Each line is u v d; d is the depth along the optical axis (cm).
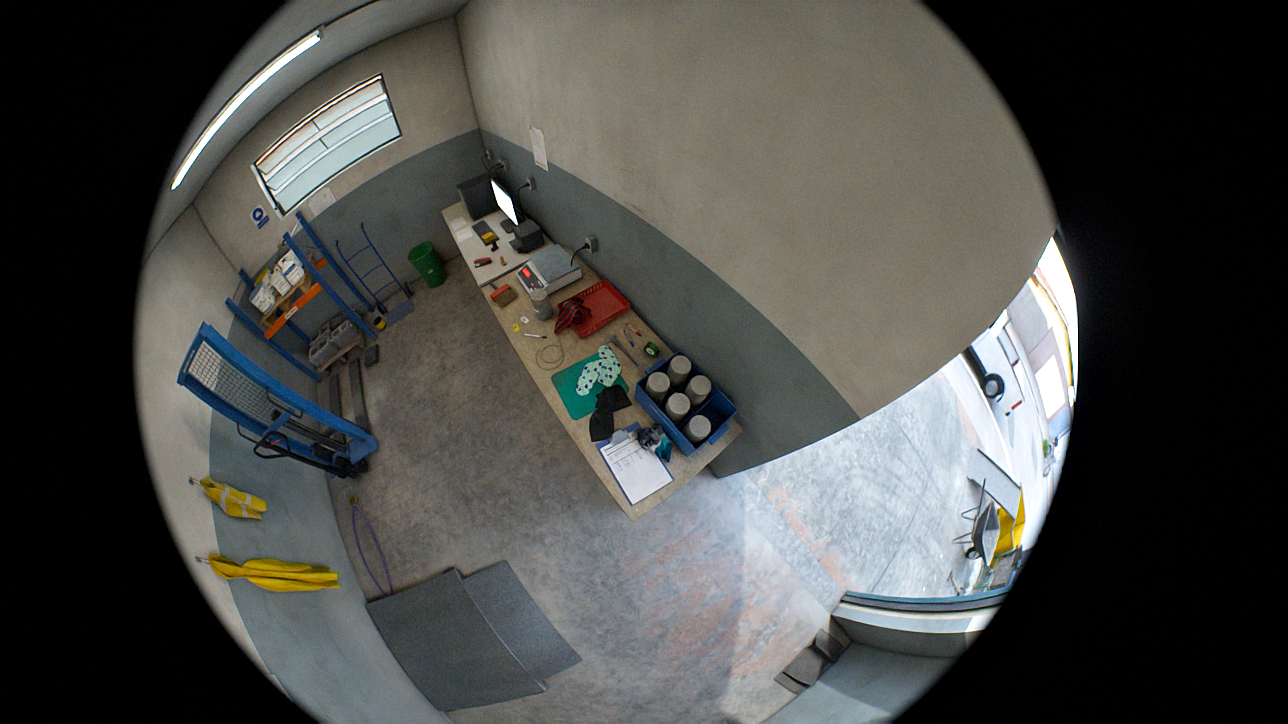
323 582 97.3
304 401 132.2
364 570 144.6
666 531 178.1
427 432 218.9
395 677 74.9
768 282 80.5
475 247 229.3
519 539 176.3
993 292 18.2
